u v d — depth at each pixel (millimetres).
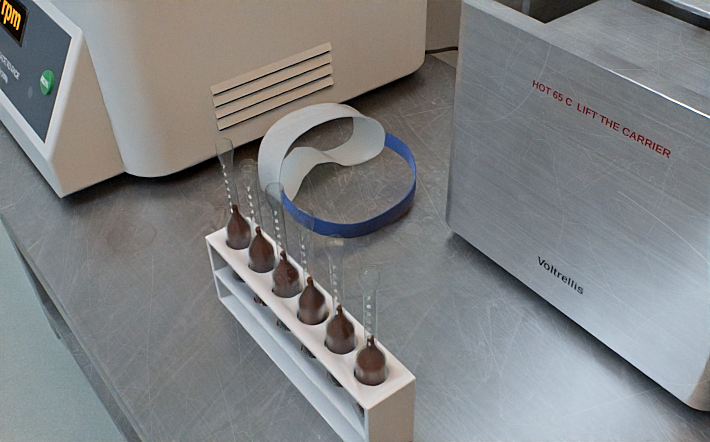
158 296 740
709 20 640
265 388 653
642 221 559
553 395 639
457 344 684
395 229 805
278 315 605
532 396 639
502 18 586
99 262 779
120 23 728
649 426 614
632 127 529
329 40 896
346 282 747
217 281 714
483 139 669
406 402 566
